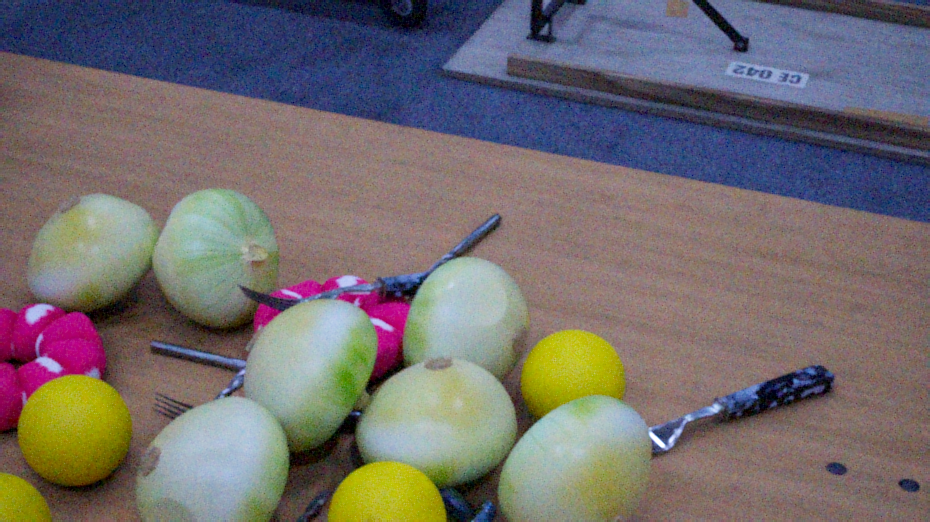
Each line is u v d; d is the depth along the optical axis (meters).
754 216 1.249
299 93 3.091
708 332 1.104
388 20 3.422
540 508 0.854
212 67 3.181
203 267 1.036
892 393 1.049
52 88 1.403
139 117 1.360
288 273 1.150
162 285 1.055
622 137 2.977
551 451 0.851
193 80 3.125
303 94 3.088
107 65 3.171
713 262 1.186
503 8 3.457
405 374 0.928
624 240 1.209
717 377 1.057
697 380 1.053
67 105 1.375
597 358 0.965
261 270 1.071
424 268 1.163
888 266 1.190
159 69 3.163
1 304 1.102
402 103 3.069
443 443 0.893
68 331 1.015
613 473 0.852
